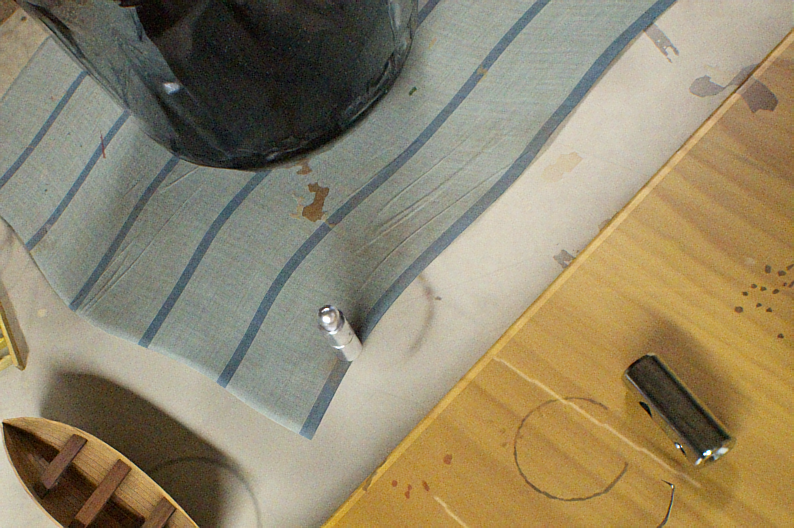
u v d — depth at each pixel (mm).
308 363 393
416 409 369
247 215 437
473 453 332
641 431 315
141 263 448
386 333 387
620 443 316
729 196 339
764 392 307
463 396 343
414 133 424
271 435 386
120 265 452
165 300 433
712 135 351
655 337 327
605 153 386
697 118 378
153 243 450
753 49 382
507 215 390
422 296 389
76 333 446
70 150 498
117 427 415
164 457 400
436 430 341
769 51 380
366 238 409
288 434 384
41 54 539
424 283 391
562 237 377
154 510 375
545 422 328
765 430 302
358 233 412
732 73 381
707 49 390
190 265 437
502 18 433
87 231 469
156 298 436
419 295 389
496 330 371
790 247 323
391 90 438
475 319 376
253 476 382
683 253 336
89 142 495
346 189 424
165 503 374
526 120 404
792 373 306
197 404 405
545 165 394
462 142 411
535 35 423
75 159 494
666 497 304
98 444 396
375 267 401
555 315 343
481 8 440
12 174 506
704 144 350
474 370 345
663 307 330
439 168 411
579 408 326
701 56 390
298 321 403
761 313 317
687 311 327
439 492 331
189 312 425
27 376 445
